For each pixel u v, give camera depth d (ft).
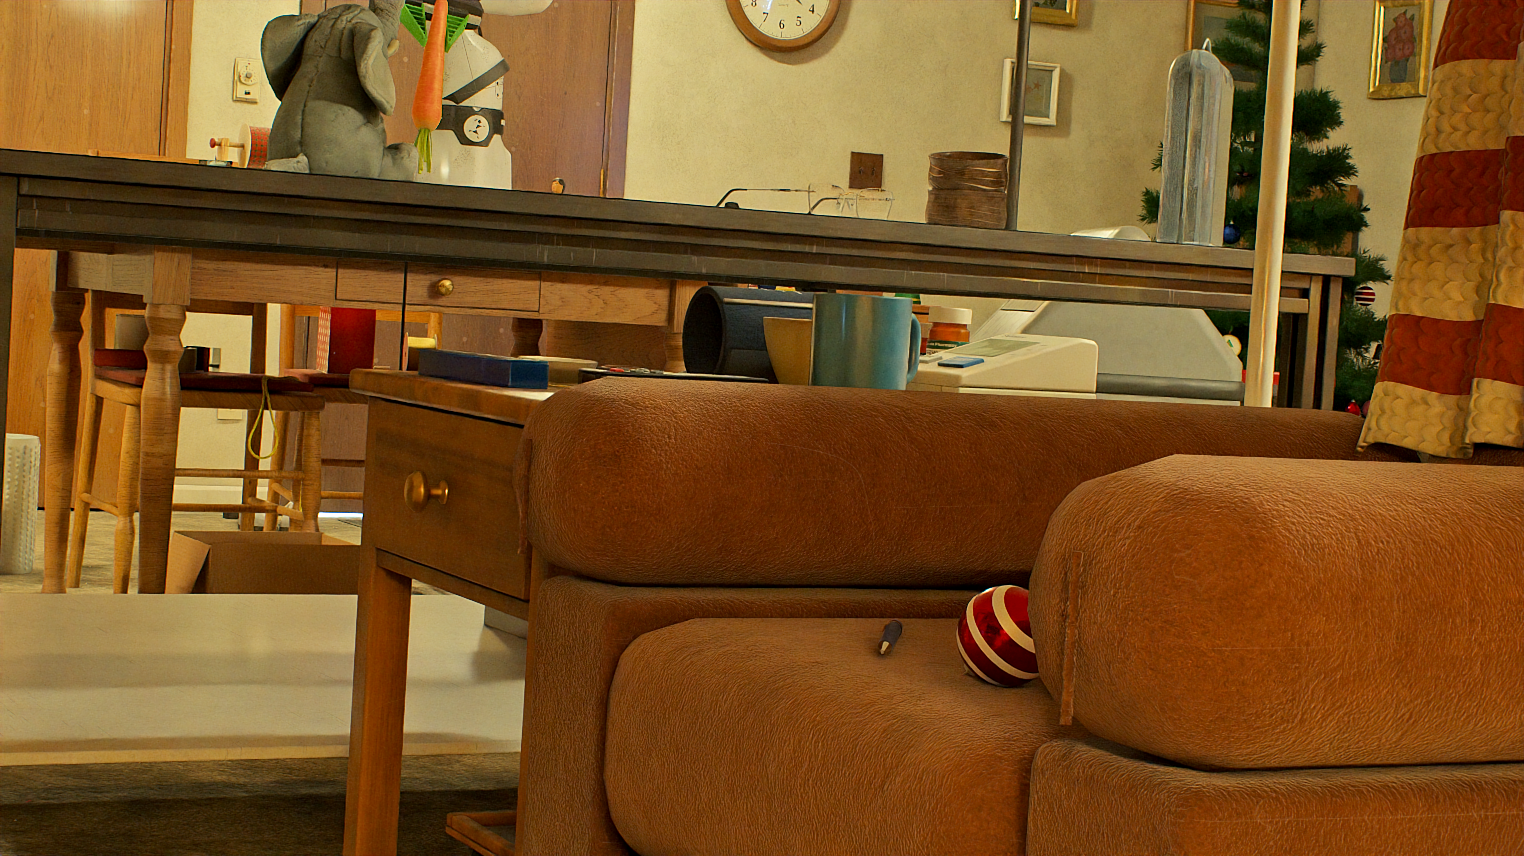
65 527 17.731
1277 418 6.727
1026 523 6.250
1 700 9.059
